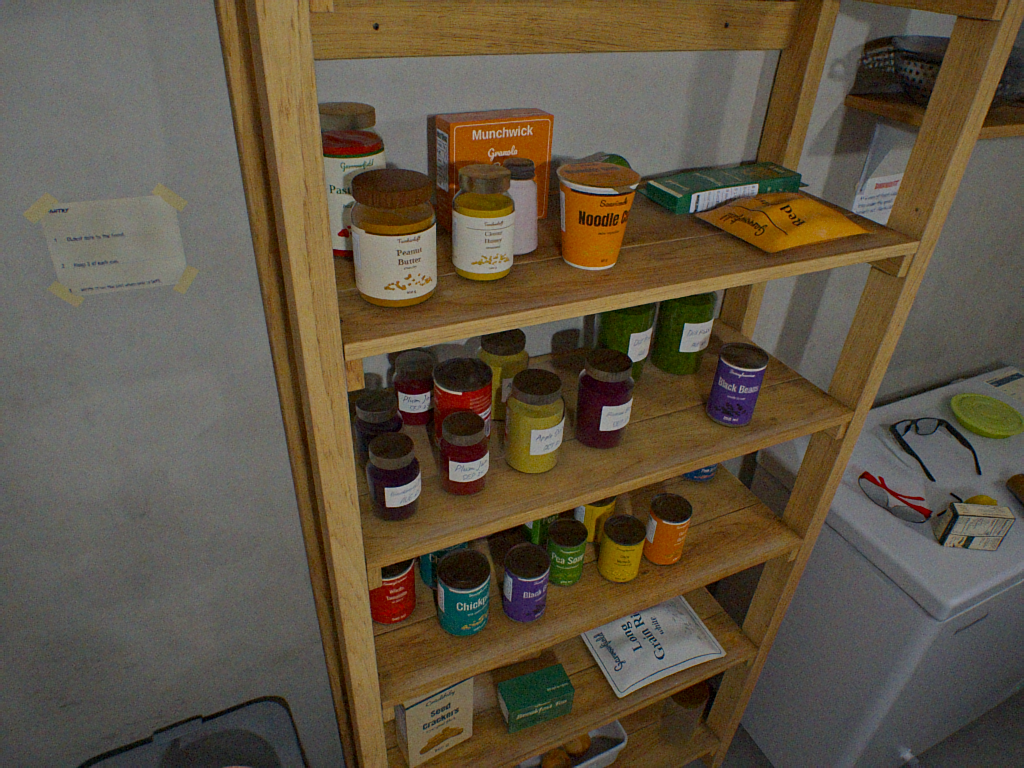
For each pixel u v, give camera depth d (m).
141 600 1.159
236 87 0.758
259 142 0.798
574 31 0.936
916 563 1.278
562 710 1.341
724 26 1.030
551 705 1.313
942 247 1.624
